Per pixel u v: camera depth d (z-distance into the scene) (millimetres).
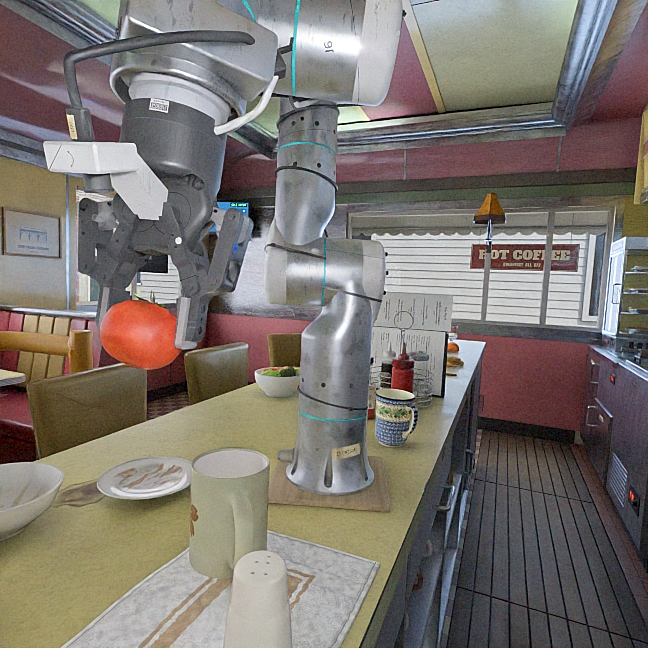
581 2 2055
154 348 300
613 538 2337
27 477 658
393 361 1184
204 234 326
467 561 2081
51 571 511
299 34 382
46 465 660
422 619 1075
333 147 739
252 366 5074
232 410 1183
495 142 3865
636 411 2254
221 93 303
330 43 384
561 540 2296
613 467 2585
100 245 344
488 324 4006
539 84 3276
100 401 1377
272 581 381
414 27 2642
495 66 3056
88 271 329
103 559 537
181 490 722
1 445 2486
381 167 4313
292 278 694
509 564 2075
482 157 3941
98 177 255
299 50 389
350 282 700
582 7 2069
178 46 270
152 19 258
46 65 2858
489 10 2454
